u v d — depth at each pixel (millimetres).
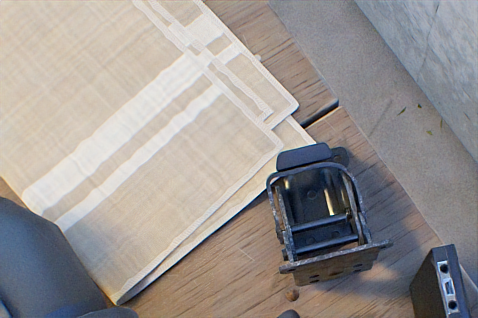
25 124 462
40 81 467
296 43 480
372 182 463
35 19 474
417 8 1230
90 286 225
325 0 1448
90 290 223
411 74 1416
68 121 462
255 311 448
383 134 1397
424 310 408
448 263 354
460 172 1385
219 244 455
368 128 1399
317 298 449
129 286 440
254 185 457
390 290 451
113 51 471
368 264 417
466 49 1169
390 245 384
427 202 1373
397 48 1404
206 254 454
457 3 1099
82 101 465
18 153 457
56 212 446
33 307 207
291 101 470
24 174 453
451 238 1361
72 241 442
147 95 466
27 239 216
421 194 1376
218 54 474
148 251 448
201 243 455
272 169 458
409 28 1315
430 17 1210
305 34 1434
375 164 465
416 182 1380
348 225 453
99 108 464
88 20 475
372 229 458
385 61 1425
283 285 451
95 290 226
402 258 454
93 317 209
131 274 443
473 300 450
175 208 453
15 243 213
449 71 1259
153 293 449
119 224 450
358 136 469
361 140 468
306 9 1444
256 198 461
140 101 465
